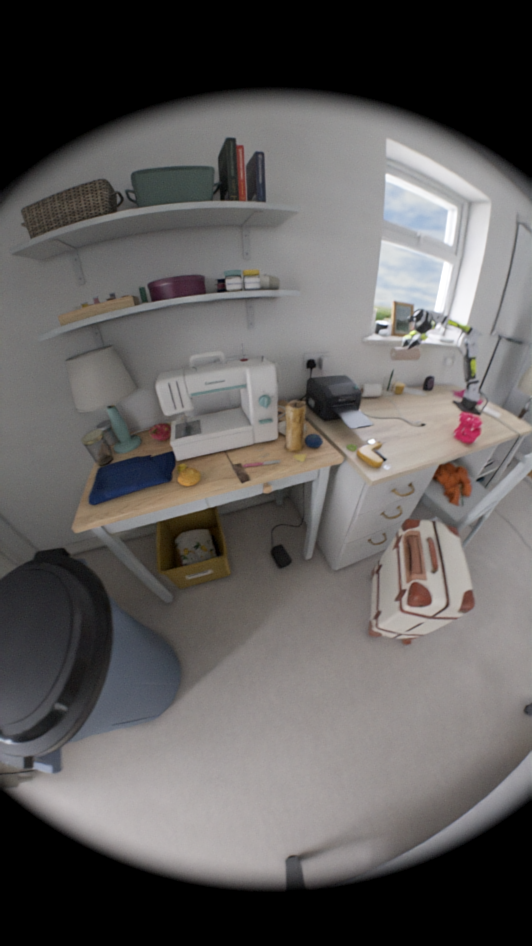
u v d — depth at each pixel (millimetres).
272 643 1001
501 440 932
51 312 570
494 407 1226
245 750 669
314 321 951
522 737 499
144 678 587
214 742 688
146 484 684
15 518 1014
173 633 1026
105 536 693
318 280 825
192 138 327
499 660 798
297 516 1564
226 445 816
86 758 553
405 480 840
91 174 311
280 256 722
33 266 438
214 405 1081
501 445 1279
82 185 267
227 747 675
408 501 978
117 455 856
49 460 920
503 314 1161
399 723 701
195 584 1214
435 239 848
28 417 760
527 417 1780
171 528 1395
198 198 415
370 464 773
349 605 1119
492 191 533
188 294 594
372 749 641
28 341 590
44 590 460
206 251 639
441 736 624
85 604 462
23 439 802
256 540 1434
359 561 1302
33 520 1075
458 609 601
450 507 987
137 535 1444
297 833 413
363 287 890
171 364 884
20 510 1001
